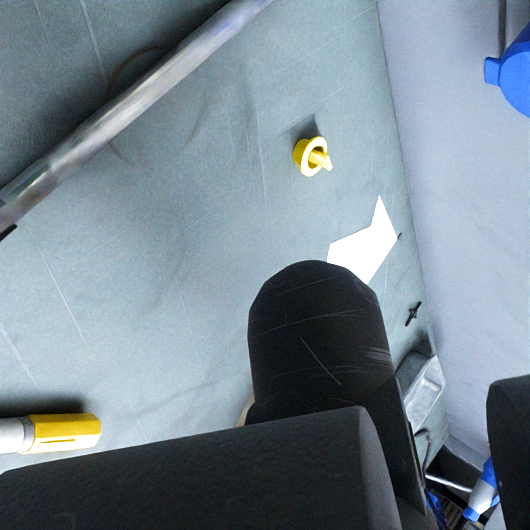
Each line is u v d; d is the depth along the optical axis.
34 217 0.279
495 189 0.497
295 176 0.433
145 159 0.316
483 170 0.487
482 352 0.838
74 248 0.306
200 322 0.423
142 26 0.278
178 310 0.396
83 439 0.348
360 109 0.460
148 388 0.410
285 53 0.364
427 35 0.404
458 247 0.627
